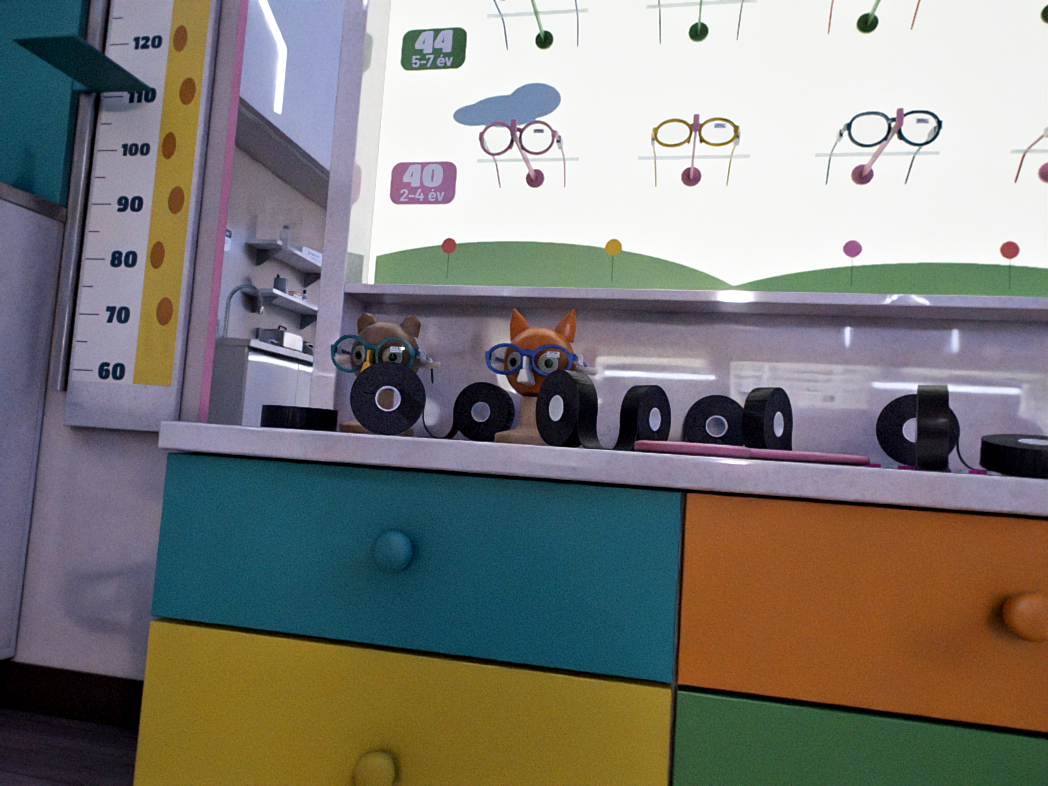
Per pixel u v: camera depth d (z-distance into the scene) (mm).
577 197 1052
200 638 709
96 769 1034
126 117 1262
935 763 572
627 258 1029
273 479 708
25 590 1244
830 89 993
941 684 576
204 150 1237
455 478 671
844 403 955
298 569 695
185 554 720
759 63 1016
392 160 1117
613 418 1014
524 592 649
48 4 1316
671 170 1028
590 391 735
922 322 944
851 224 972
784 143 999
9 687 1226
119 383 1219
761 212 997
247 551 707
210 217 1234
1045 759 557
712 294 923
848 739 586
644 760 616
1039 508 562
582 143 1058
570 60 1073
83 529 1231
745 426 778
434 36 1119
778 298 906
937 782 570
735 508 619
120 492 1223
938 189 954
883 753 580
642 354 1014
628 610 629
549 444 762
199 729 701
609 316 1028
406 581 672
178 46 1253
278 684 689
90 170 1271
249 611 701
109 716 1183
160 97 1251
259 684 692
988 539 578
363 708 670
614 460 631
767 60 1014
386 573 676
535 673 641
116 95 1270
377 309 1101
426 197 1098
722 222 1007
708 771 605
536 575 648
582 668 633
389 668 668
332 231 1039
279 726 685
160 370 1204
